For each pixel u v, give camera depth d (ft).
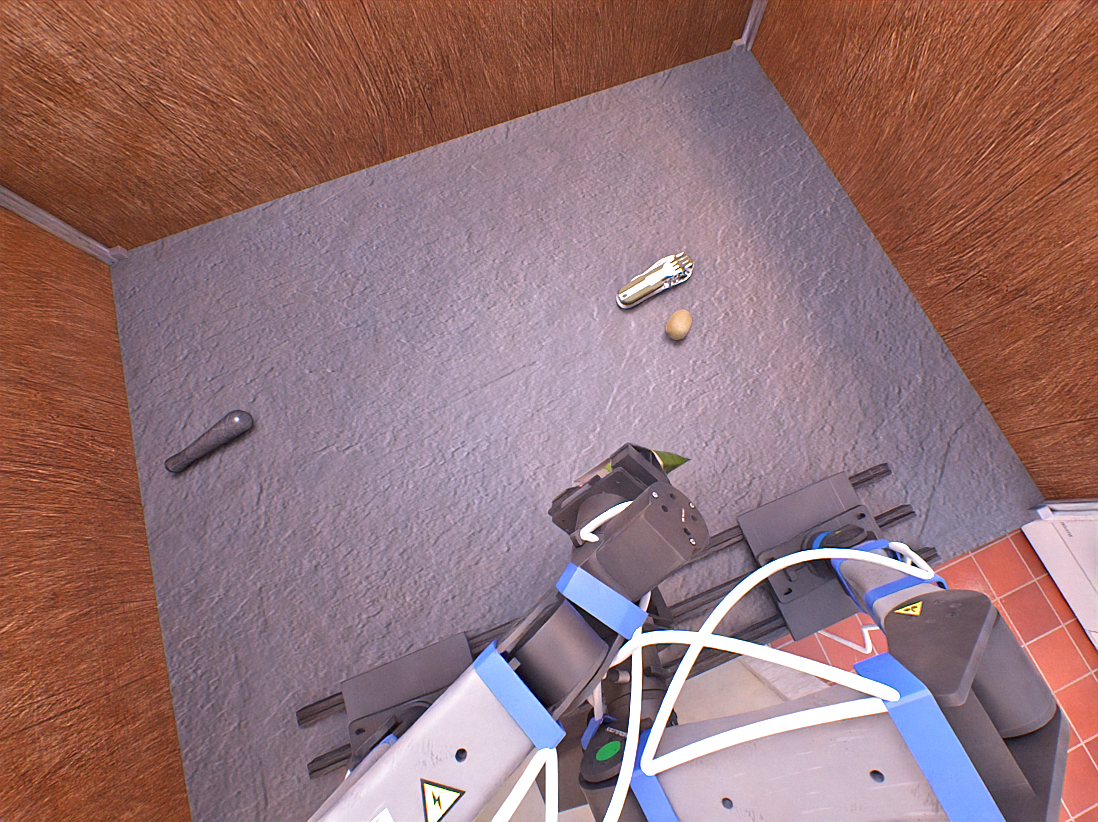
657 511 1.019
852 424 2.338
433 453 2.338
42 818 1.484
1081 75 1.542
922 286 2.446
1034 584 4.575
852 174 2.604
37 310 2.133
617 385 2.413
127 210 2.465
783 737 0.846
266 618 2.148
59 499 1.922
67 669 1.719
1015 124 1.778
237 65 2.053
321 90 2.290
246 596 2.175
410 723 1.652
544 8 2.332
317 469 2.327
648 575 0.996
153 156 2.267
